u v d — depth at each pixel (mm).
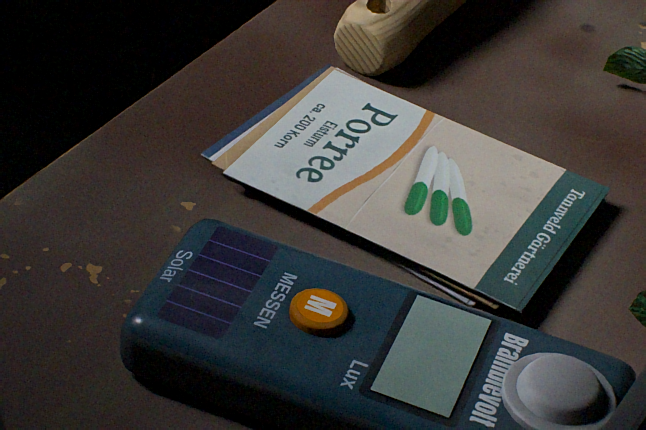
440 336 487
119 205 553
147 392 488
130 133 585
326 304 487
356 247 552
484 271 537
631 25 685
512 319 533
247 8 2135
